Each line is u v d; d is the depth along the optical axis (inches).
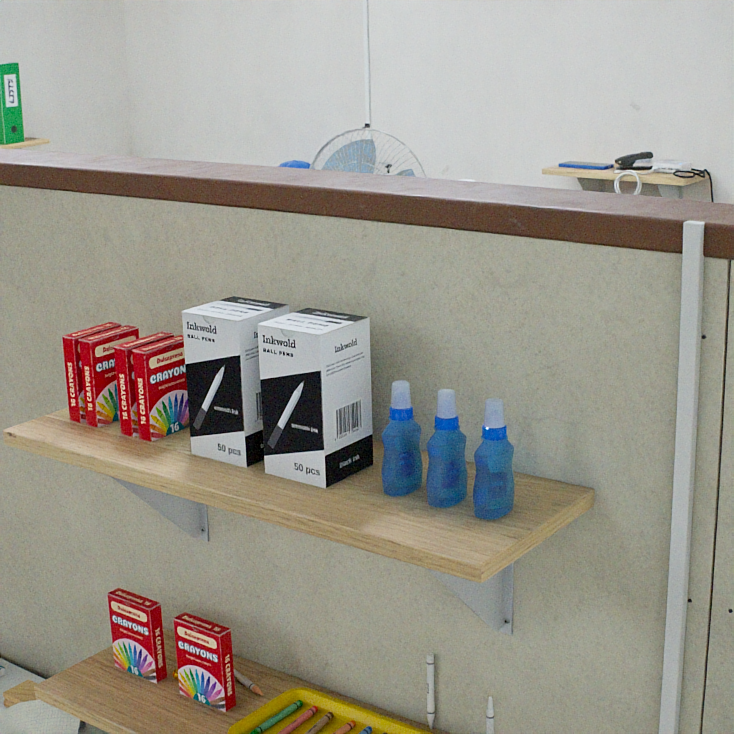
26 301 65.56
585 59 155.10
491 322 48.81
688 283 43.07
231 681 56.99
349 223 51.78
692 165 150.09
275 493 48.13
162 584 64.27
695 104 148.03
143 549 64.51
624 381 45.97
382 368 52.51
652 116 151.65
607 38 152.68
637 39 150.40
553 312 47.08
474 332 49.39
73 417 56.75
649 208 45.37
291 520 46.45
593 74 154.95
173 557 63.24
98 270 61.60
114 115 201.80
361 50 174.65
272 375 48.72
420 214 49.41
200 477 49.91
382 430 53.28
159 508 58.91
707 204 45.99
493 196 48.64
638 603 47.75
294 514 46.30
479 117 166.06
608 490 47.42
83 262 62.14
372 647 56.54
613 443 46.83
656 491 46.21
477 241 48.33
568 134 158.96
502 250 47.77
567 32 155.66
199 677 57.44
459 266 49.09
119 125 202.95
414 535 44.11
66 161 63.24
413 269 50.42
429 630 54.30
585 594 49.10
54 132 192.79
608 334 45.92
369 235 51.32
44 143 180.87
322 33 177.91
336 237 52.35
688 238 42.69
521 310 47.88
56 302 64.10
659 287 44.28
